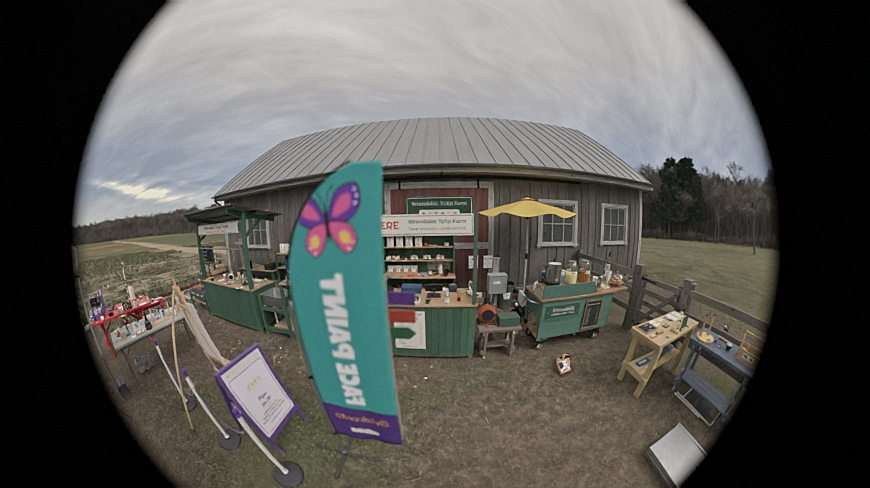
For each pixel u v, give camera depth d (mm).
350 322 992
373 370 1019
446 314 2718
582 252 4532
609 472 536
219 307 3075
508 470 982
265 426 1001
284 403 1350
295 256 970
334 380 1053
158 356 1204
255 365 1273
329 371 1047
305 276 979
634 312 2519
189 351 1781
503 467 1027
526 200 4094
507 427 1491
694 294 1220
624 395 1332
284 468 770
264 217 3398
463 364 2661
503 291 2990
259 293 3110
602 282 2933
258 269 4619
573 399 1620
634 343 1548
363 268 951
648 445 527
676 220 29993
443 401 1979
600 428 1075
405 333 1367
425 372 2522
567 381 1943
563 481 685
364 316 980
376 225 924
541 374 2204
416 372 2524
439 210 4765
